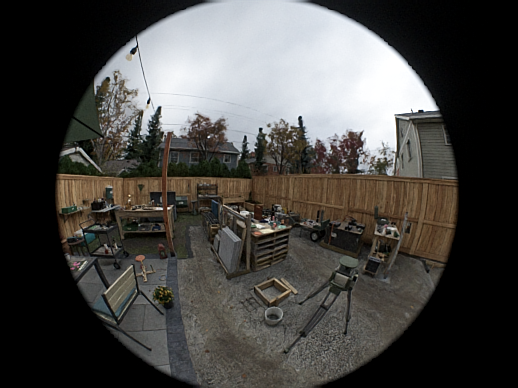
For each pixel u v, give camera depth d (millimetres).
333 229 2518
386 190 1993
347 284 511
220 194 6717
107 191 2160
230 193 7043
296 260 2245
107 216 2250
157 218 3586
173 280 1316
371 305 700
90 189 1403
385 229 1307
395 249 1097
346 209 3081
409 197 1413
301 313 955
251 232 1936
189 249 2377
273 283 1551
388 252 1383
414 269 792
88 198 1316
